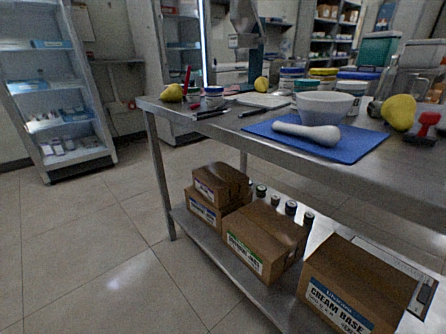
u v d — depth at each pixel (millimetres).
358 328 605
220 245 1002
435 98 3143
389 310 553
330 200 1655
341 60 5468
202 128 597
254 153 472
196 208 1138
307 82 615
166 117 747
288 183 1877
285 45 3826
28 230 1425
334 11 4251
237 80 2764
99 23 2192
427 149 397
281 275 855
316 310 723
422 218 275
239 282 839
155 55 2127
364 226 1406
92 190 1832
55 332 898
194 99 785
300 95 498
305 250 968
